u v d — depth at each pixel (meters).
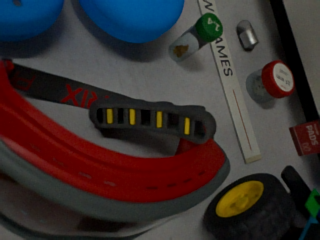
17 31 0.181
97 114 0.216
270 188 0.217
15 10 0.170
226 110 0.299
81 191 0.132
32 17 0.177
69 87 0.211
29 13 0.175
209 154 0.193
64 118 0.210
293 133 0.342
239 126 0.299
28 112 0.140
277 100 0.349
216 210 0.239
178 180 0.164
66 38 0.226
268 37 0.370
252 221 0.202
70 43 0.226
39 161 0.129
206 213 0.244
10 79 0.182
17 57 0.203
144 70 0.257
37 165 0.128
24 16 0.174
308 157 0.353
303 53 0.317
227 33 0.330
